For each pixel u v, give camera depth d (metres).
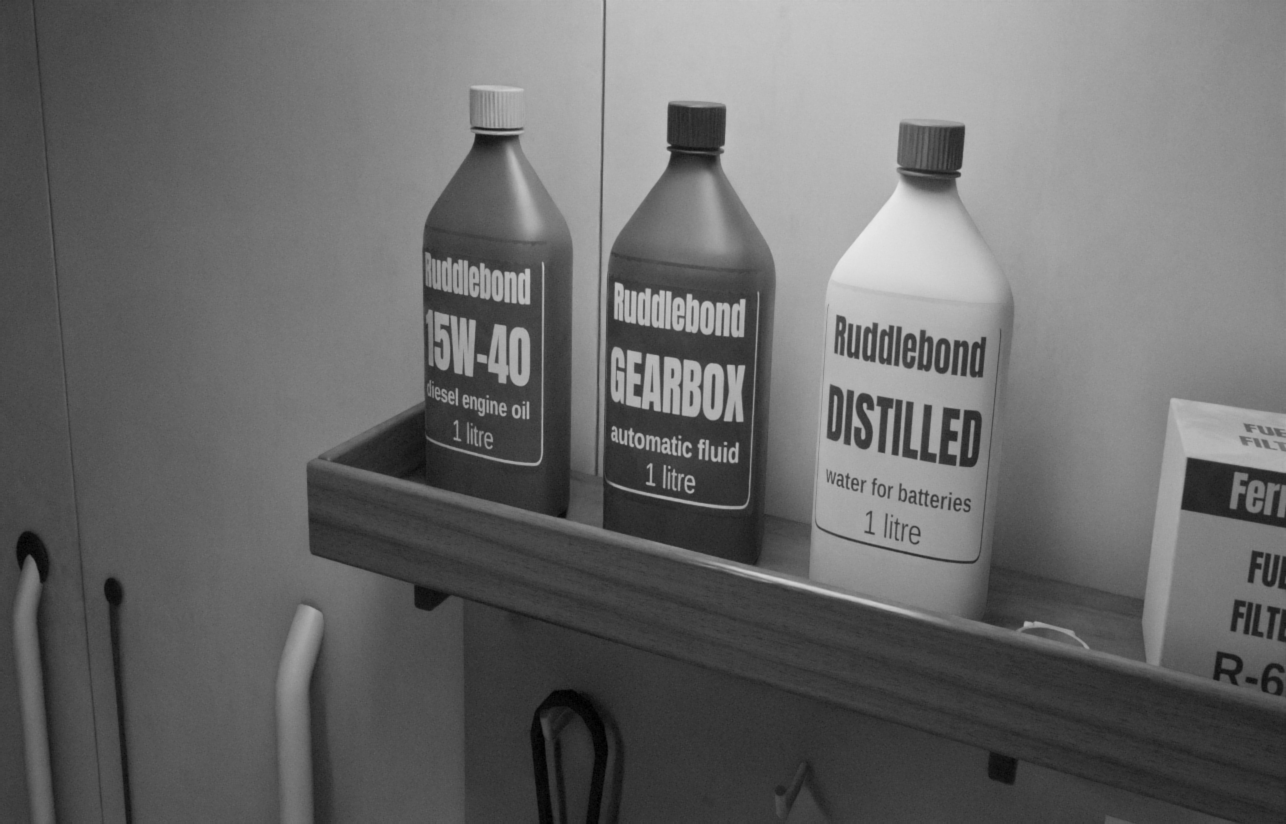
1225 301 0.700
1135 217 0.713
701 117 0.710
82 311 1.129
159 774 1.210
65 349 1.150
